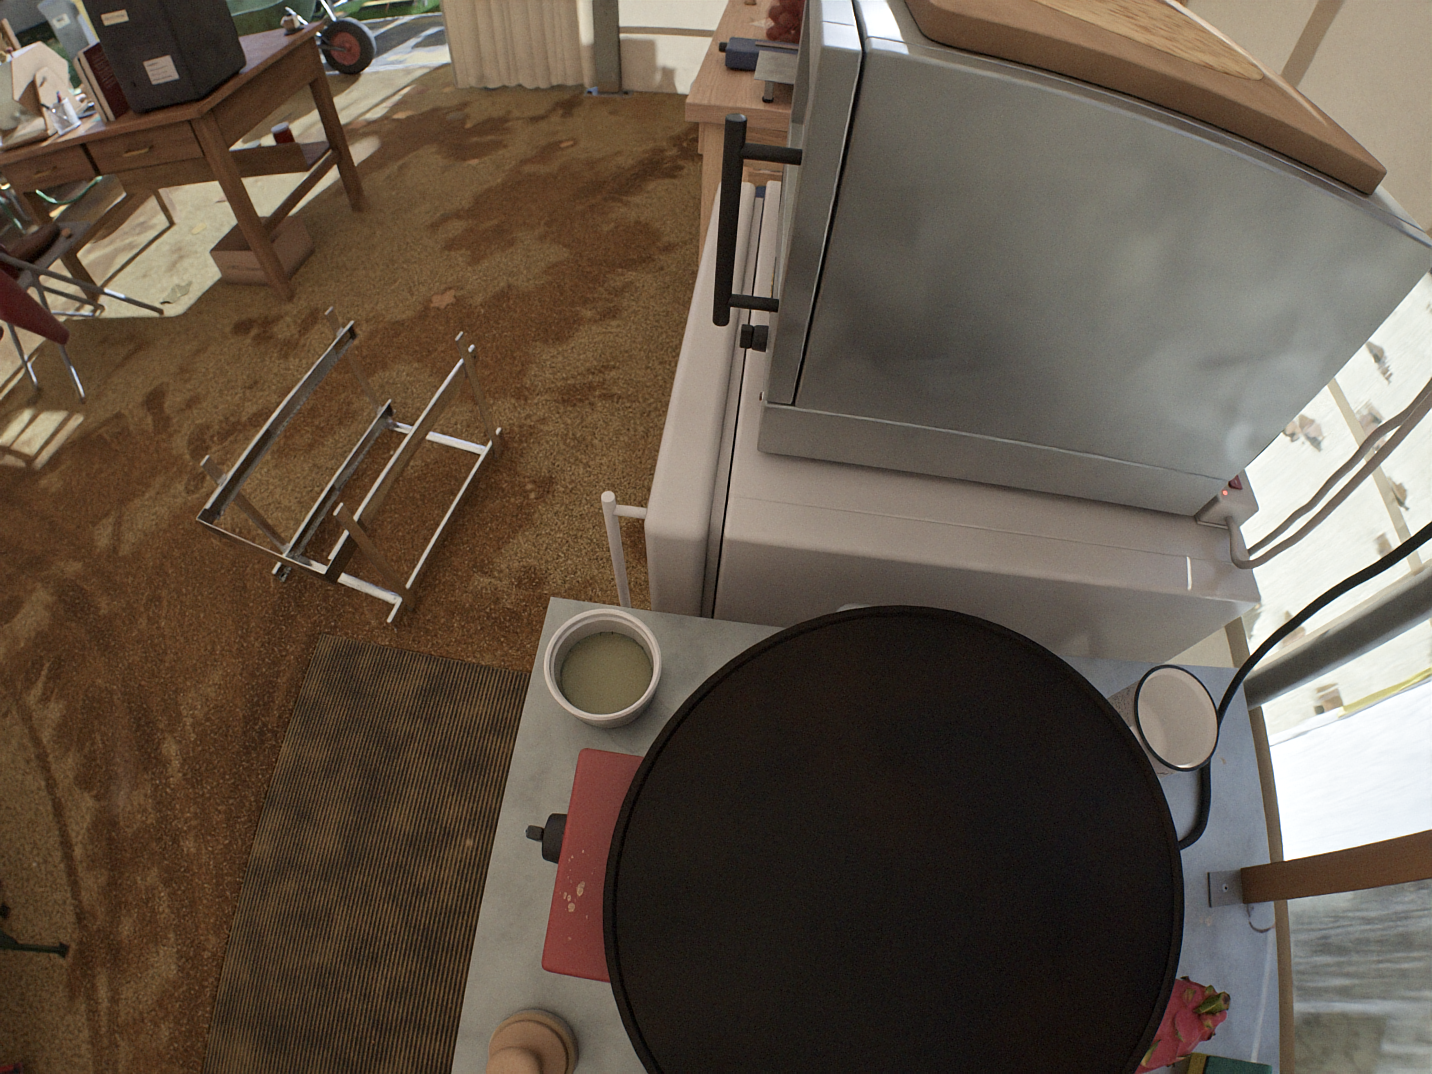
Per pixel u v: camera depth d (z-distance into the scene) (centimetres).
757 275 66.4
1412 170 40.3
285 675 124.0
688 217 216.0
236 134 142.3
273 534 128.4
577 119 259.3
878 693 37.0
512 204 218.6
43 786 102.2
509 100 272.3
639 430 163.1
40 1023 74.8
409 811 111.9
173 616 128.5
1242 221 27.5
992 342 38.9
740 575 54.3
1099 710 36.6
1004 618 55.9
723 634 54.6
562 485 153.3
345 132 258.6
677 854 31.8
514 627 133.7
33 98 117.1
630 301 189.7
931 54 25.2
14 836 94.6
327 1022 88.8
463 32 249.8
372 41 288.1
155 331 181.9
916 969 28.8
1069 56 25.1
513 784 47.0
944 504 51.7
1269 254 28.6
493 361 174.4
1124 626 54.9
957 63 24.9
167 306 189.2
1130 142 25.8
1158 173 26.8
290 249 190.8
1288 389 36.4
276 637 128.3
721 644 54.1
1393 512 45.5
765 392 48.0
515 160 237.4
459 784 115.6
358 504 147.8
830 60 25.7
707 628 54.8
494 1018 37.6
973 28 25.1
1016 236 32.1
